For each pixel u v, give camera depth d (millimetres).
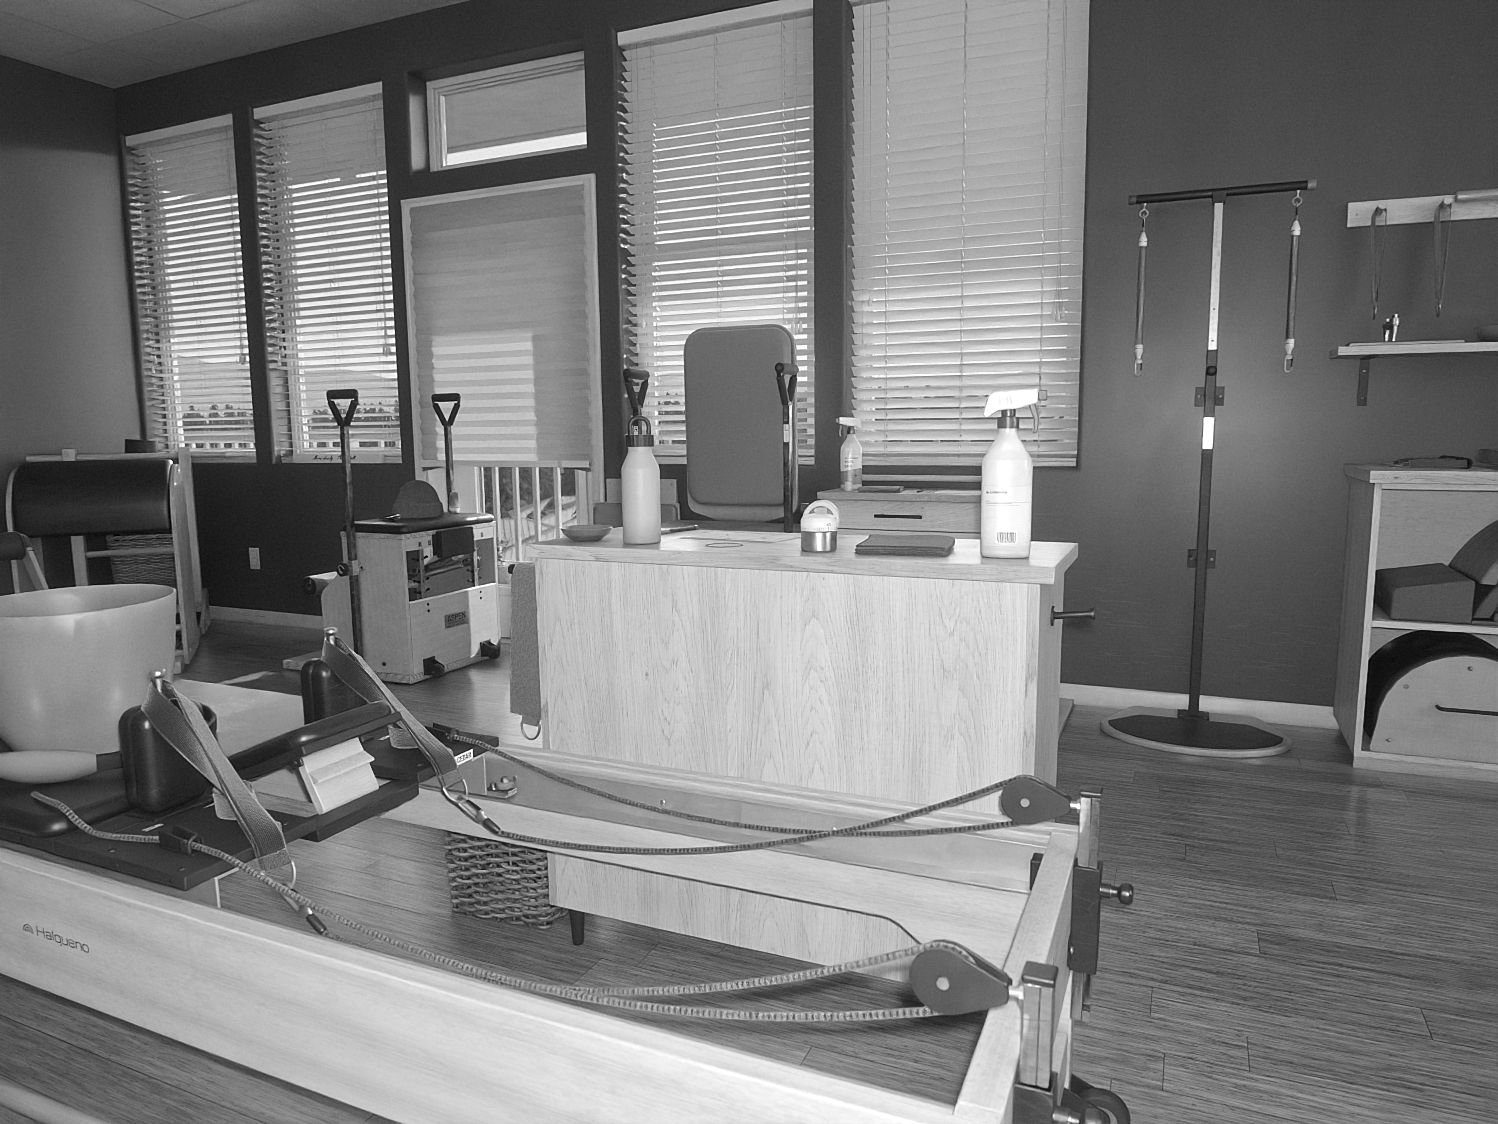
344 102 4682
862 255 3806
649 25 3971
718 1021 1692
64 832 1298
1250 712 3364
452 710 3610
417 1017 992
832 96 3682
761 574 1653
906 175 3670
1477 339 2976
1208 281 3257
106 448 5319
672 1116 878
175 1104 1481
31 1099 1442
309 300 4963
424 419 4644
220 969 1112
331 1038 1050
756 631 1670
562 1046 919
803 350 3920
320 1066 1064
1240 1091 1488
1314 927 1975
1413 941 1911
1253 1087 1497
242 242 4999
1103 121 3321
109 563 5365
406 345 4653
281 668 4278
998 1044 879
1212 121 3189
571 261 4210
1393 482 2677
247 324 5058
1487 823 2469
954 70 3571
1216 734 3152
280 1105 1480
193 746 1323
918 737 1578
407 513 4169
